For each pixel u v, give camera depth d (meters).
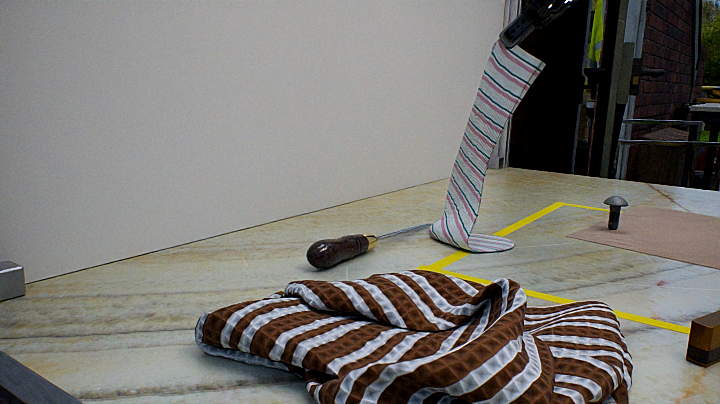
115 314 0.470
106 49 0.559
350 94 0.886
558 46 2.028
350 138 0.902
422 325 0.403
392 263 0.624
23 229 0.521
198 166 0.670
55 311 0.472
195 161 0.665
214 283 0.547
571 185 1.155
